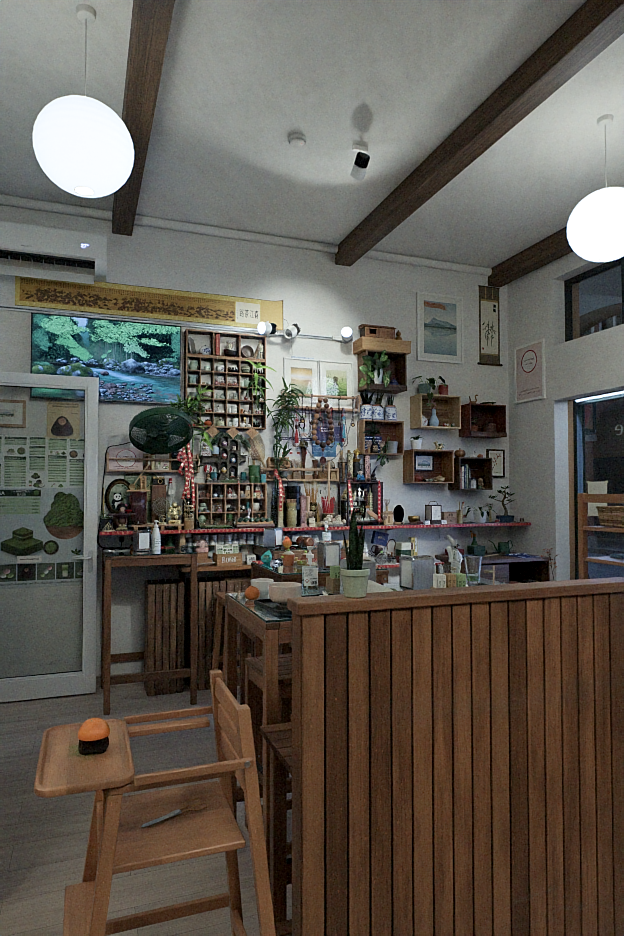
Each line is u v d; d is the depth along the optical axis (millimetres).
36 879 2323
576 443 5441
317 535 5082
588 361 5049
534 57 3006
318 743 1510
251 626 2166
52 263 4522
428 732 1619
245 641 3586
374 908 1549
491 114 3322
